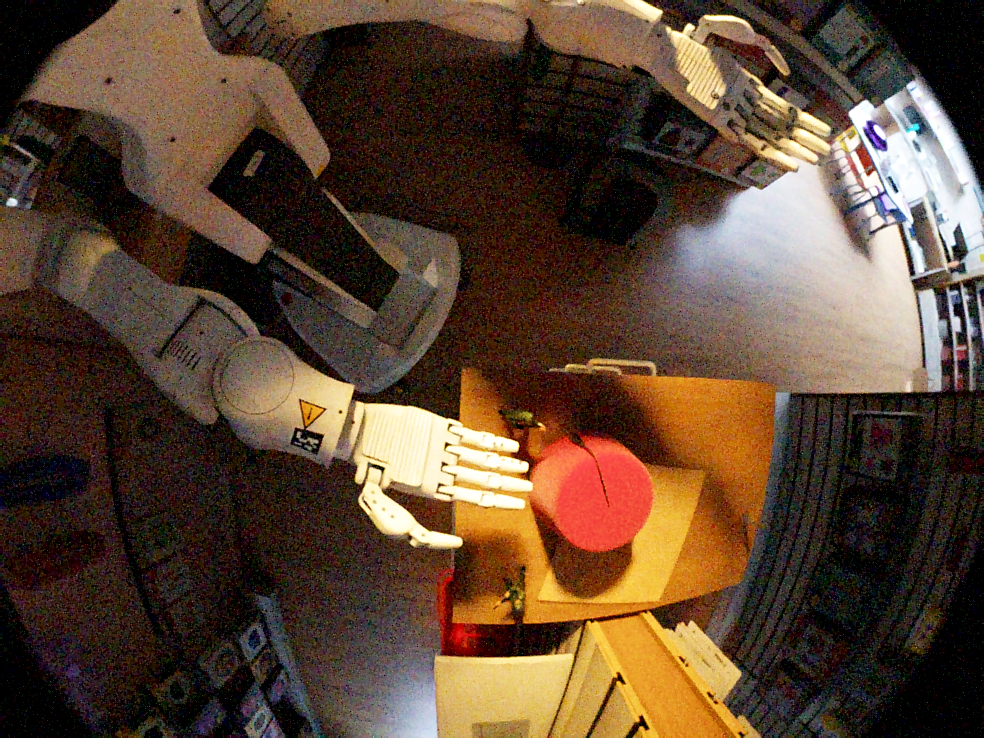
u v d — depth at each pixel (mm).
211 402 223
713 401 479
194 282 1020
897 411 526
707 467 474
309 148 343
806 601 747
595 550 356
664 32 142
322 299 702
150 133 135
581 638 477
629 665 348
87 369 515
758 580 1138
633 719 227
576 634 507
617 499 359
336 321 955
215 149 223
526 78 1022
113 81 60
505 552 466
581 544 356
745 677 859
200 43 108
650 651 370
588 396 478
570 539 358
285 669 1143
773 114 149
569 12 145
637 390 479
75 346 422
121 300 182
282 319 1300
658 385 480
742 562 465
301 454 264
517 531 468
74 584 280
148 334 186
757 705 643
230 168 291
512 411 430
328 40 1364
